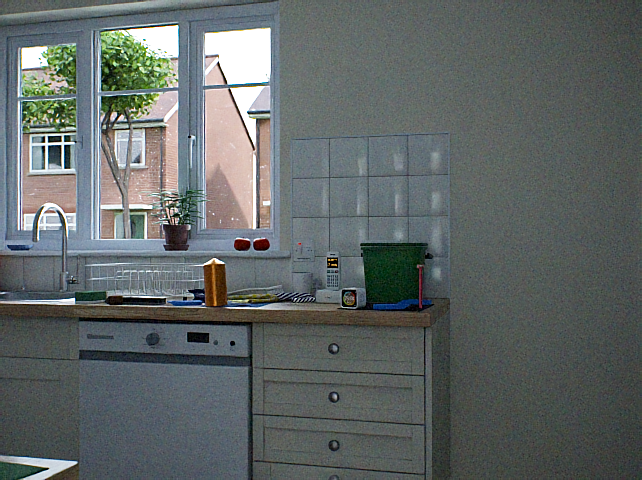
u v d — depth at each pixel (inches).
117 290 110.77
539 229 102.90
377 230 108.69
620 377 99.98
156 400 93.05
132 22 125.57
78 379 96.77
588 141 101.32
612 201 100.44
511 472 103.61
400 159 107.88
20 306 97.36
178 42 123.29
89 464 95.47
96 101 128.37
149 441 93.26
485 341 104.70
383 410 86.12
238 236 120.97
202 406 91.40
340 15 110.70
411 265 97.46
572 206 101.79
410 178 107.47
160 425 92.87
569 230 101.86
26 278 124.40
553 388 102.23
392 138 108.23
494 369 104.34
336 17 110.86
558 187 102.29
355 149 109.67
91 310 94.58
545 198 102.73
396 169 108.02
